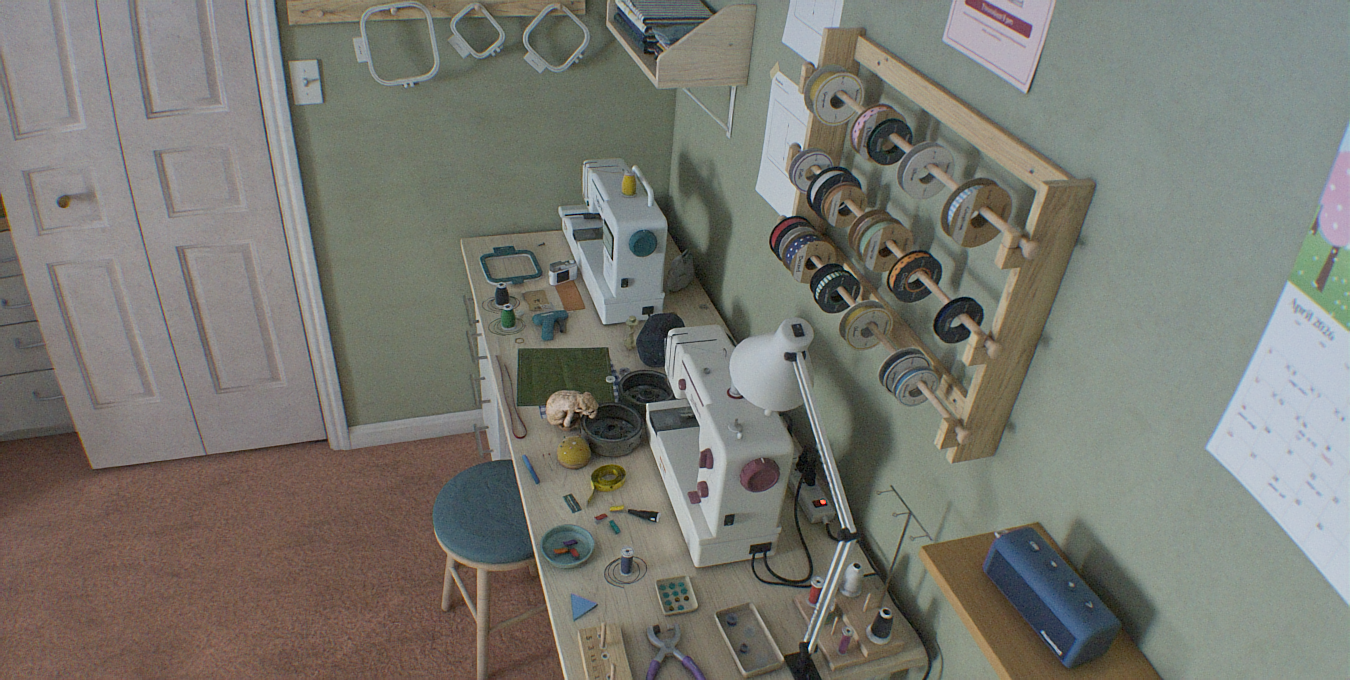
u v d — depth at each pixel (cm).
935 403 129.5
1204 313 92.5
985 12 120.7
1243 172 84.7
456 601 245.1
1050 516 121.3
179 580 242.4
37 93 200.8
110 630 225.6
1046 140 113.0
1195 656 97.5
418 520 267.8
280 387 274.1
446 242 258.1
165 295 245.0
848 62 153.7
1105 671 103.8
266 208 239.5
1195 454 95.9
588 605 155.1
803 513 177.3
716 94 222.0
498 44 225.8
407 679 224.5
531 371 208.1
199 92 216.3
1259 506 87.4
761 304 210.5
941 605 150.9
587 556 161.7
